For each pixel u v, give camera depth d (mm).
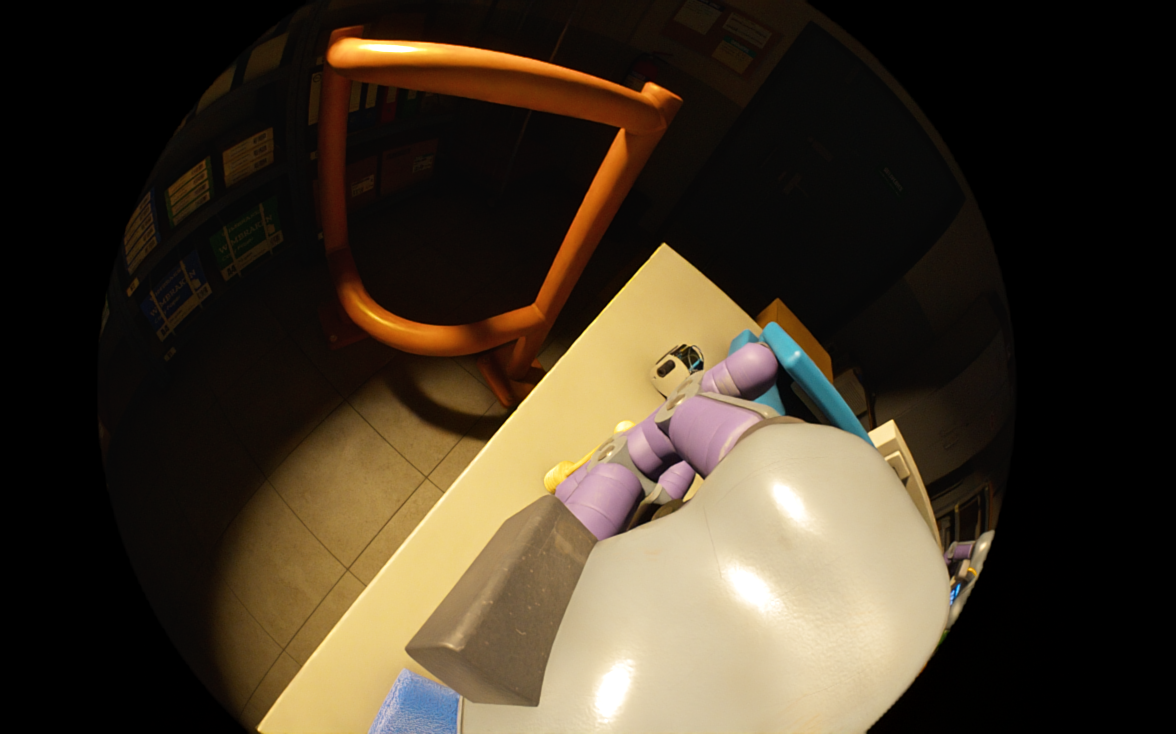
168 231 422
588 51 1367
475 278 1481
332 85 397
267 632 551
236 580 581
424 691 134
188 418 702
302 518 789
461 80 295
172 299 580
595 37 1268
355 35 307
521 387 1257
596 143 1846
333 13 424
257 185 681
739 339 395
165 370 645
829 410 258
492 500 231
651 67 1213
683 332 405
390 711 115
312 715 99
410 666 153
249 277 913
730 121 1324
